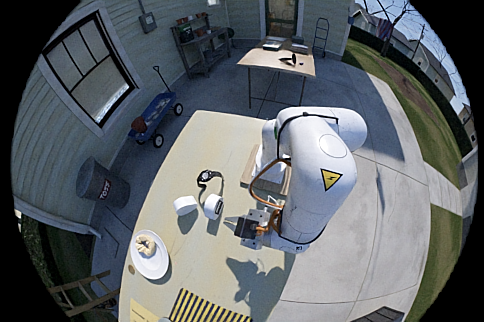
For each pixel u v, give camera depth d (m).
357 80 2.267
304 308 0.791
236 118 0.793
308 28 2.277
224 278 0.447
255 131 0.740
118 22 0.583
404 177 1.206
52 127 0.441
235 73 2.387
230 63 2.647
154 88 1.811
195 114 0.844
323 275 0.933
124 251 1.113
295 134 0.155
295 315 0.765
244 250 0.497
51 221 0.426
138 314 0.309
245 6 2.121
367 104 1.869
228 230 0.537
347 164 0.113
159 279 0.436
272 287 0.416
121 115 1.423
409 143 1.436
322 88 2.053
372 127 1.623
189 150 0.722
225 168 0.659
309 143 0.134
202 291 0.419
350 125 0.169
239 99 1.987
